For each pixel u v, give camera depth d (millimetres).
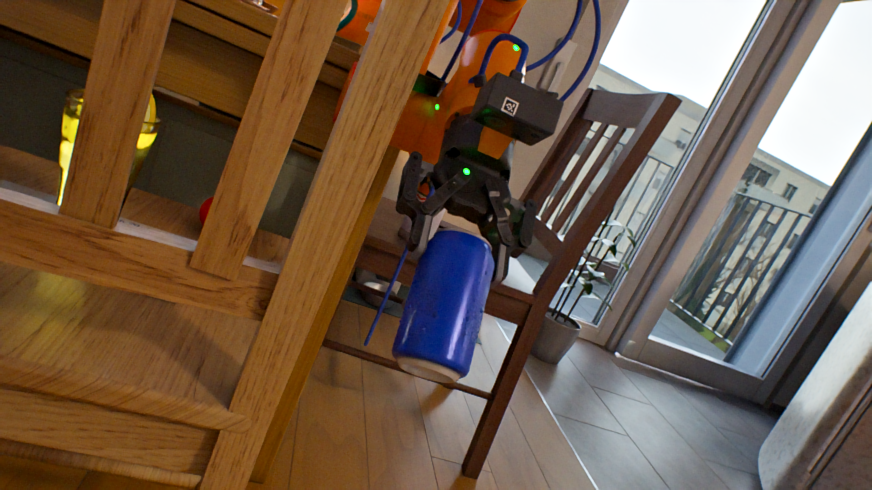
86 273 354
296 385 917
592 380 2127
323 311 881
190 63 758
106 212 345
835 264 2554
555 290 1114
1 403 394
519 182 2202
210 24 695
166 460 434
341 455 1127
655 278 2494
